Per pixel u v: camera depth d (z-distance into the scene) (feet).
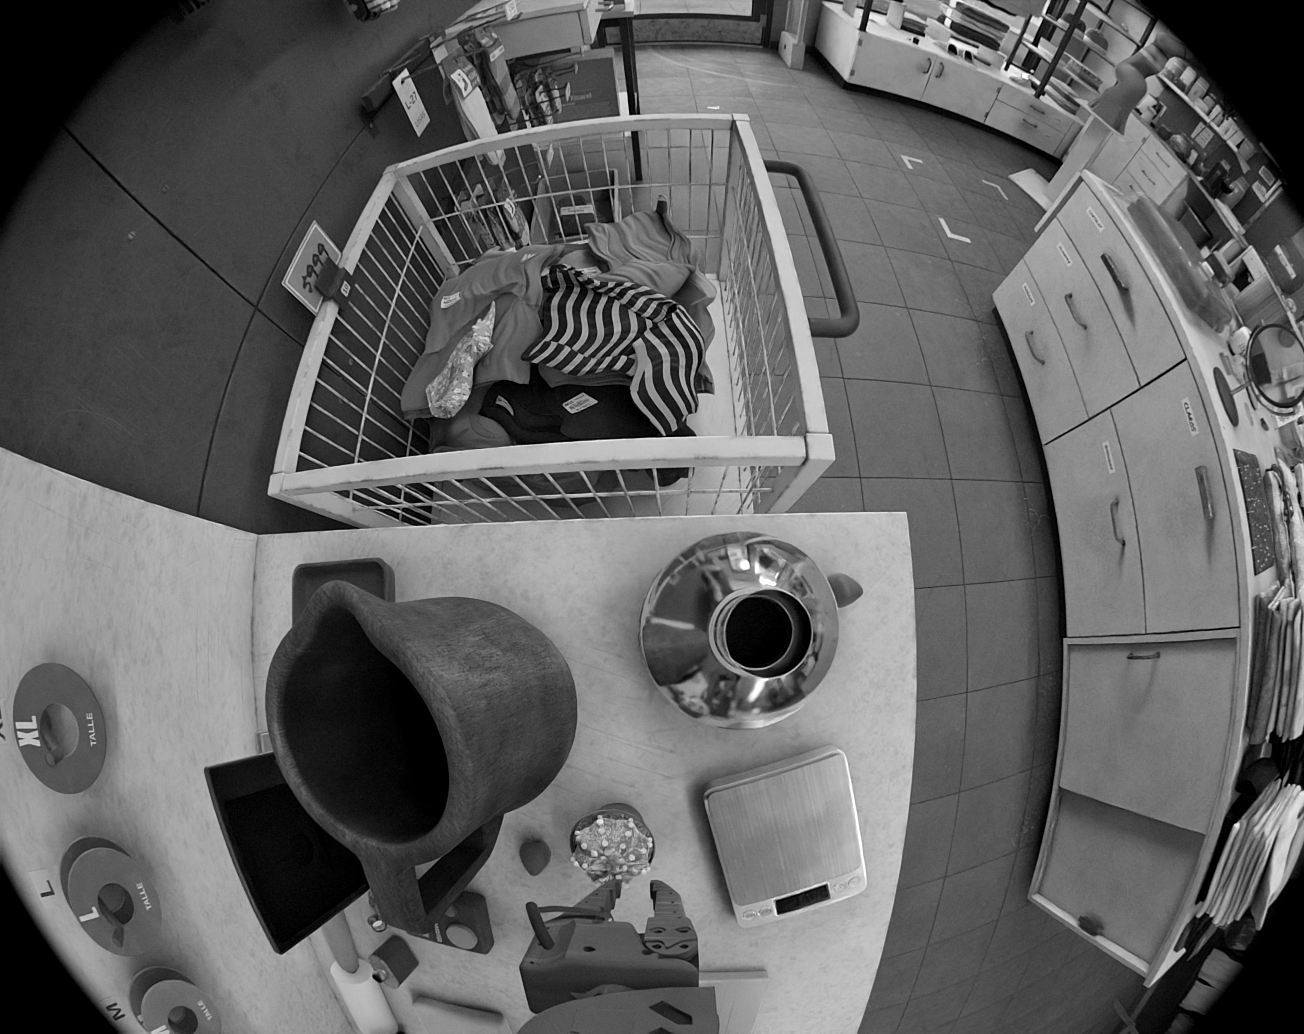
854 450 3.789
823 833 0.855
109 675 0.481
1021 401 3.819
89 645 0.431
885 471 3.745
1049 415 3.253
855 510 3.698
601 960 0.369
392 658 0.456
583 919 0.464
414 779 0.714
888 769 0.937
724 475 1.305
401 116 1.462
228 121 0.512
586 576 1.053
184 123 0.345
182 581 0.786
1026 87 3.407
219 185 0.636
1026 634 3.409
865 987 0.797
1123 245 1.669
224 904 0.587
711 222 4.328
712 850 0.925
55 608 0.335
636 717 0.993
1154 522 2.025
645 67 5.299
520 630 0.759
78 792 0.250
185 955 0.328
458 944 0.800
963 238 4.254
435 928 0.824
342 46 0.773
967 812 3.144
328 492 1.284
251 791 0.595
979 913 2.867
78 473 0.431
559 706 0.737
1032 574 3.505
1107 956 2.201
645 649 0.837
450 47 1.500
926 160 4.603
